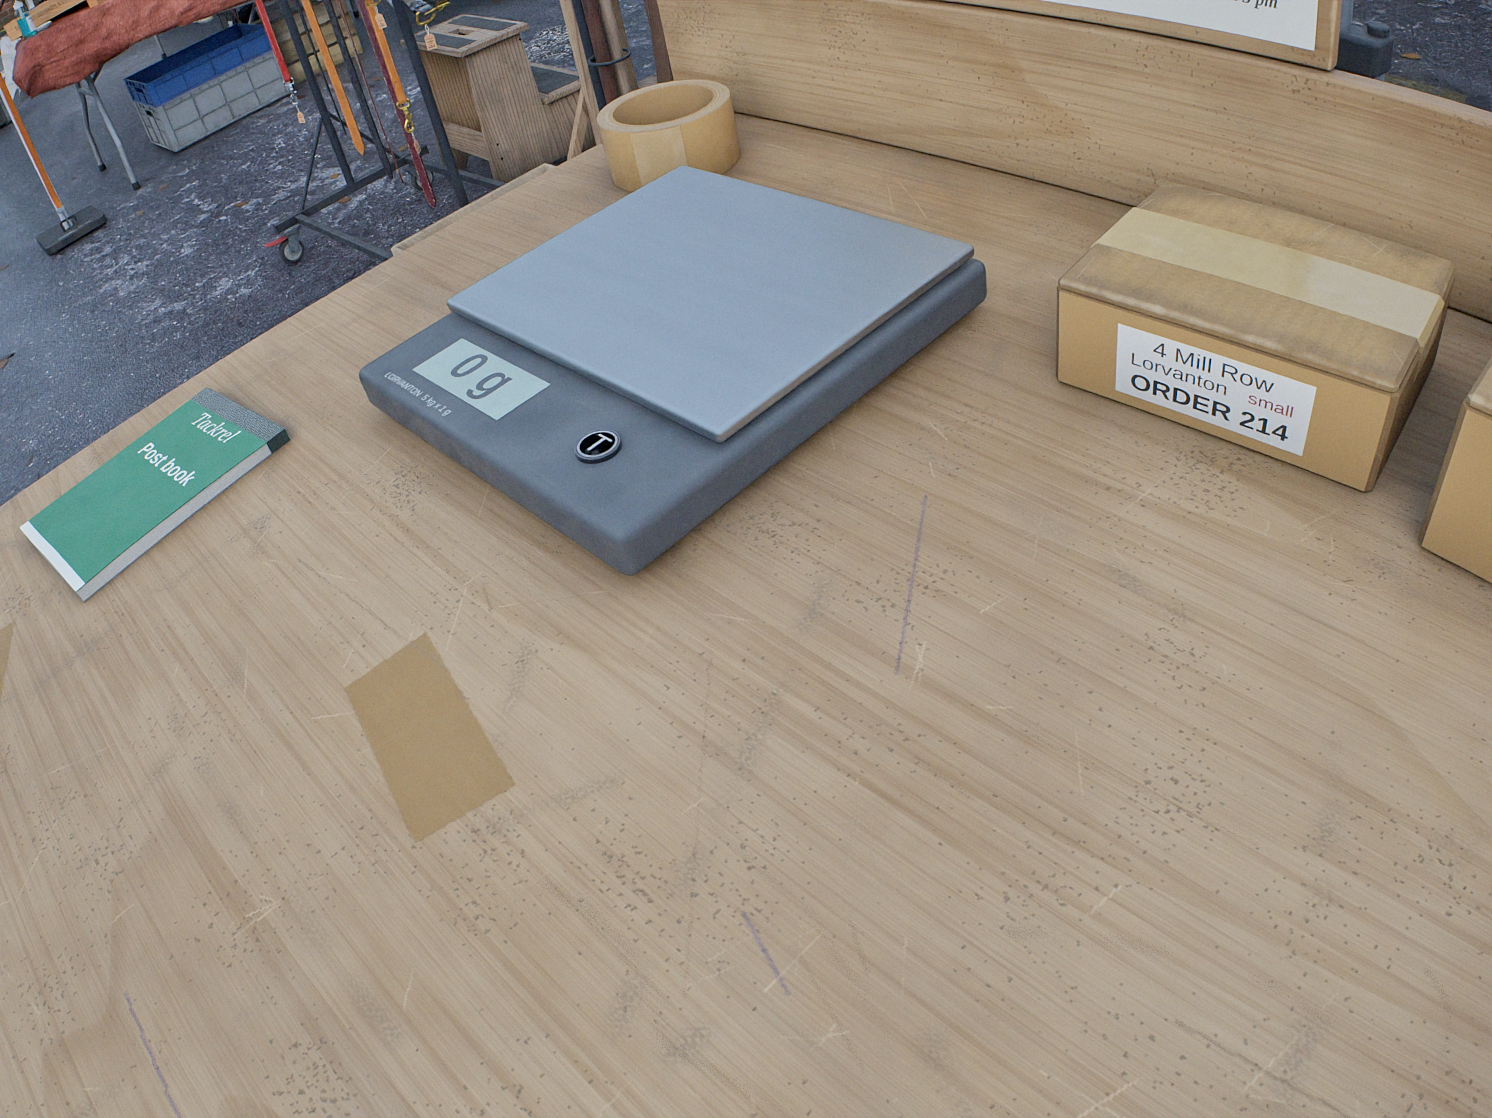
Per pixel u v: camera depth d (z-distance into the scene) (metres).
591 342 0.528
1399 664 0.353
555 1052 0.312
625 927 0.340
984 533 0.442
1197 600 0.395
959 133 0.685
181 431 0.613
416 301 0.692
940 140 0.701
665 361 0.503
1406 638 0.361
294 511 0.544
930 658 0.400
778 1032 0.305
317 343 0.677
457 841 0.376
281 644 0.470
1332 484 0.425
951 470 0.475
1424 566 0.383
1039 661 0.389
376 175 2.944
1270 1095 0.259
